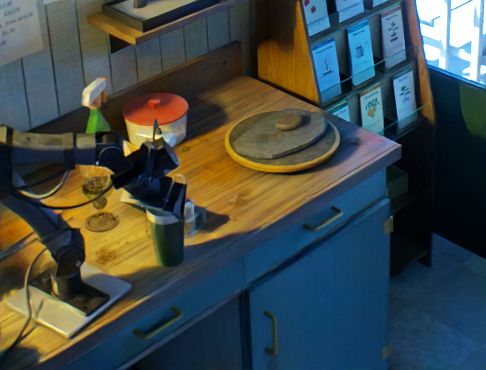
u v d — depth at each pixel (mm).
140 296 2363
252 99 3195
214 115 3109
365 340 3125
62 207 2259
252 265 2672
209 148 2939
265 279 2706
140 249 2521
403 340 3520
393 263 3769
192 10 2872
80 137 2225
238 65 3330
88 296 2332
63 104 2899
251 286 2681
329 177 2794
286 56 3274
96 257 2496
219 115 3108
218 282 2592
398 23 3533
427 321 3604
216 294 2599
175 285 2413
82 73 2919
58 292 2323
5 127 2204
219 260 2502
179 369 3029
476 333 3546
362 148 2926
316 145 2873
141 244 2539
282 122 2922
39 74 2816
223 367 2851
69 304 2308
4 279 2426
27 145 2170
